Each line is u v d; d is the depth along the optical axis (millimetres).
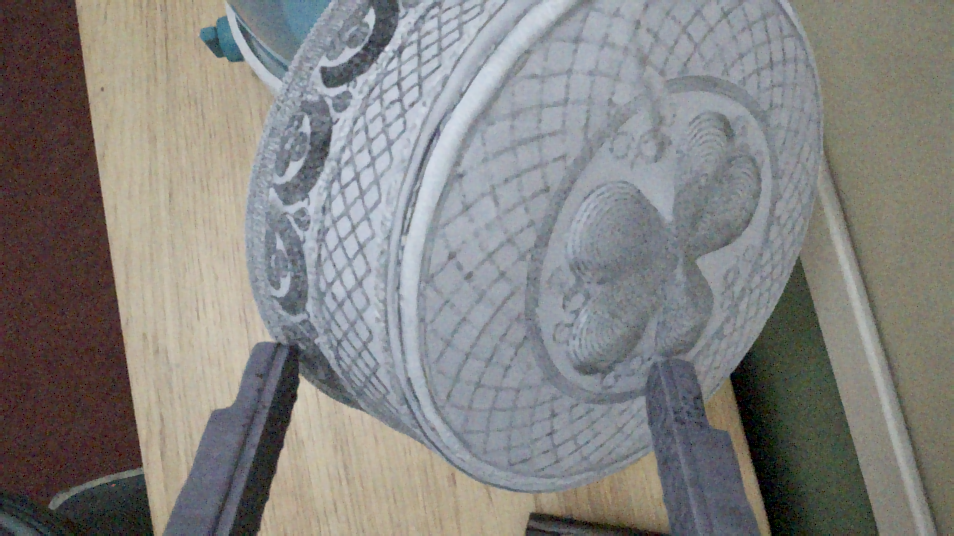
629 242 186
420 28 174
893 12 277
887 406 331
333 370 203
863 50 301
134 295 526
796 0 345
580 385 200
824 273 360
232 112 546
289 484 505
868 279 338
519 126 161
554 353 189
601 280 187
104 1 561
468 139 157
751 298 237
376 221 164
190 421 512
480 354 177
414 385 174
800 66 213
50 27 1475
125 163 541
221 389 516
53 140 1439
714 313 225
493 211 164
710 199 201
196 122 545
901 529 338
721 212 204
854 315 340
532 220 169
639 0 168
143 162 541
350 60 184
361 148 171
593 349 195
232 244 531
